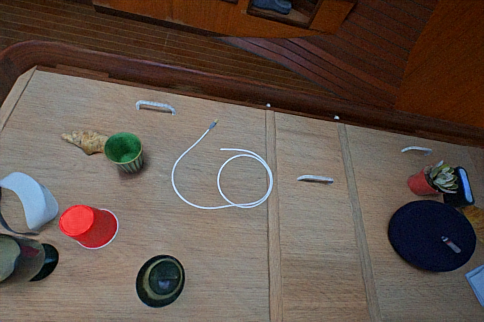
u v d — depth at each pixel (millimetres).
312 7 1472
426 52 1382
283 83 1533
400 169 836
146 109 699
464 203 759
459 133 962
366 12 1428
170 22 1464
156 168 632
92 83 693
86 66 704
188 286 535
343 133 843
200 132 709
